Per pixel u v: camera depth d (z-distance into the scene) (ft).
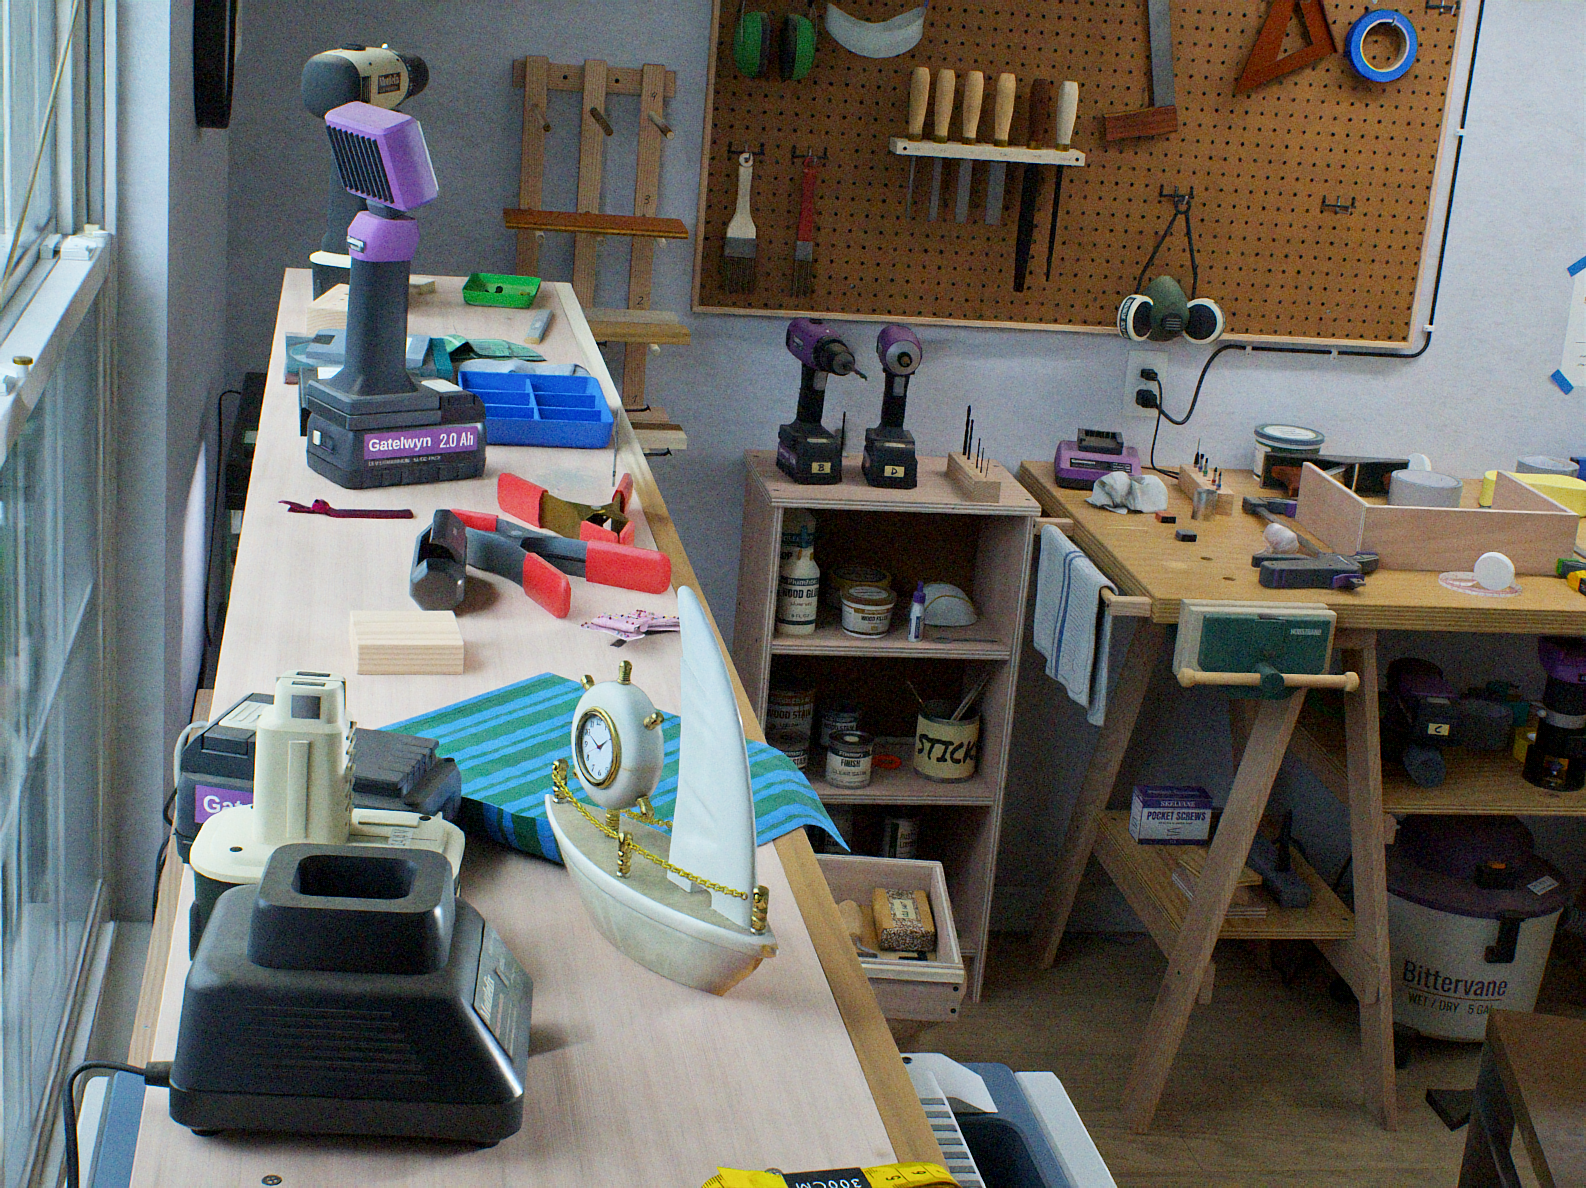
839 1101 3.234
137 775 8.978
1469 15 13.151
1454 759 12.565
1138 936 14.390
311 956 3.011
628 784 3.567
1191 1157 11.961
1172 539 12.133
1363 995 12.123
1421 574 11.896
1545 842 14.782
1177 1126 12.245
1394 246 13.391
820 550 13.359
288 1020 2.976
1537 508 12.368
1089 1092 12.508
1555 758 12.342
